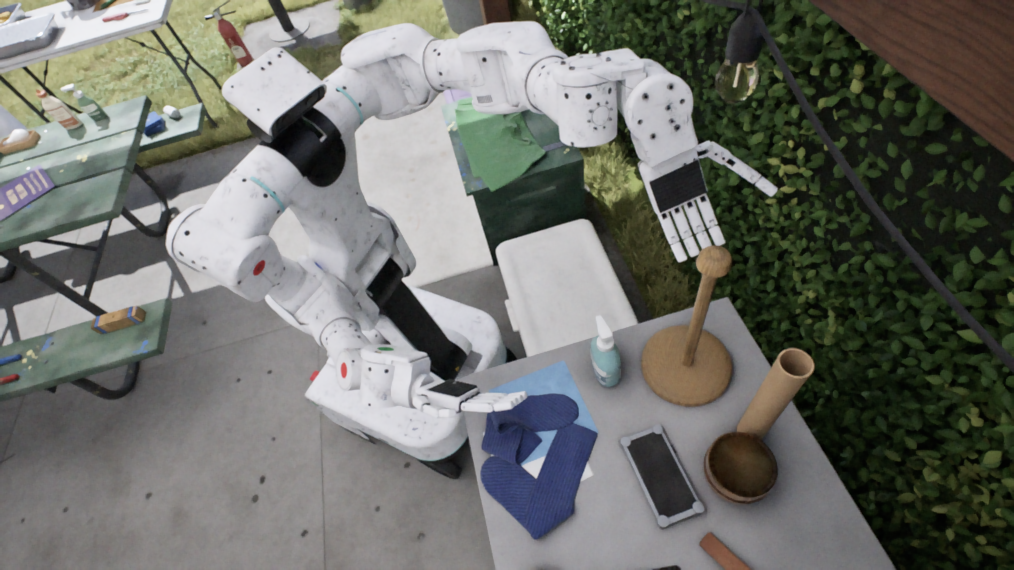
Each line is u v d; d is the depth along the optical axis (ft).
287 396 7.080
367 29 12.329
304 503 6.210
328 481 6.316
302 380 7.186
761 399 2.607
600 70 2.018
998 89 0.942
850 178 1.444
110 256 9.284
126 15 9.160
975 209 2.900
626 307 5.524
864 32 1.193
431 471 6.186
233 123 11.049
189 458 6.786
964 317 1.213
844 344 4.265
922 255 3.349
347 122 3.146
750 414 2.798
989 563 3.400
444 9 12.472
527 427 3.232
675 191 2.452
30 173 6.625
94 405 7.502
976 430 3.181
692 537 2.802
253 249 2.743
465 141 6.861
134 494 6.622
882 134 3.379
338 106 3.092
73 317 8.570
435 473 6.165
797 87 1.562
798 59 3.896
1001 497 3.144
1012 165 2.635
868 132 3.488
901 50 1.113
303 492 6.288
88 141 6.882
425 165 9.331
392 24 12.202
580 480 3.050
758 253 5.278
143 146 8.495
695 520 2.846
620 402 3.287
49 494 6.812
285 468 6.498
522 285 5.915
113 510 6.544
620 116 8.478
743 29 1.687
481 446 3.235
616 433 3.181
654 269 7.249
